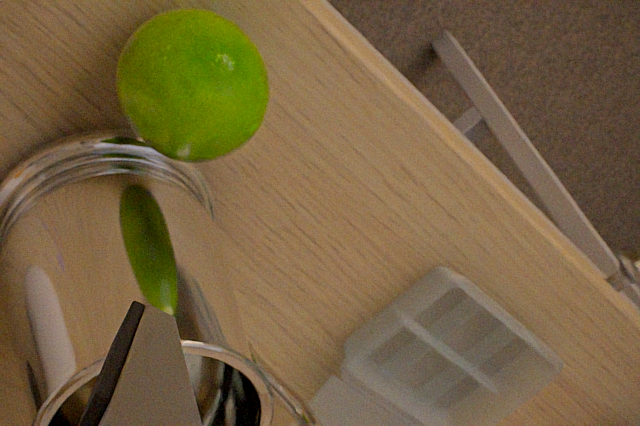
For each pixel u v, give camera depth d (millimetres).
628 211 1799
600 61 1603
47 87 481
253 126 451
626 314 678
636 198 1787
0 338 554
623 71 1626
